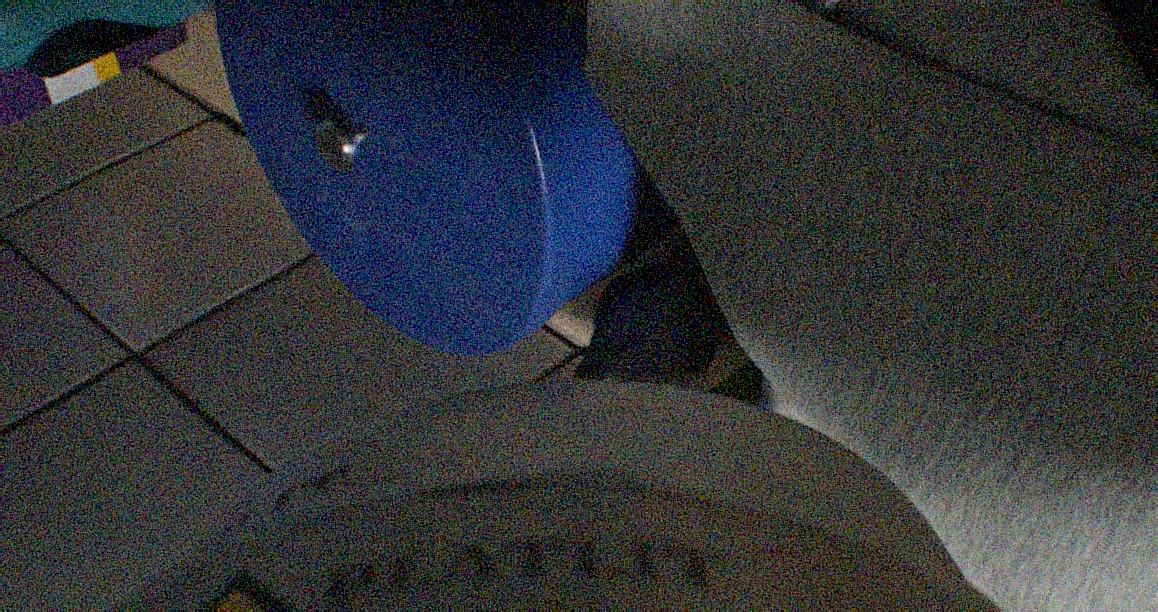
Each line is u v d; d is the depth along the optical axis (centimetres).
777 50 33.3
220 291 70.6
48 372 66.1
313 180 59.0
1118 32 27.6
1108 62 27.3
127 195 77.0
